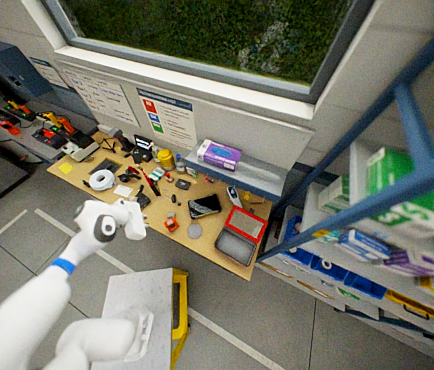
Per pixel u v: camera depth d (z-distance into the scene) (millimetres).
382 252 582
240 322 1439
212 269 1670
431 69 444
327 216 796
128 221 738
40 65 1278
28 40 1129
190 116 938
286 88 733
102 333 543
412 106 377
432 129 540
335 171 834
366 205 377
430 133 549
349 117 619
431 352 1239
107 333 543
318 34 3409
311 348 1348
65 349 470
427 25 394
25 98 2057
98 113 1419
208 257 962
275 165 938
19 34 1122
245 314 1470
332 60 589
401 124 565
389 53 455
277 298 1535
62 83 1339
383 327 1318
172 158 1253
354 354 1329
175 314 1225
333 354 1328
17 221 1951
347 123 638
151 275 961
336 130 676
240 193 1205
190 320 1446
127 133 1466
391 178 438
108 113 1325
